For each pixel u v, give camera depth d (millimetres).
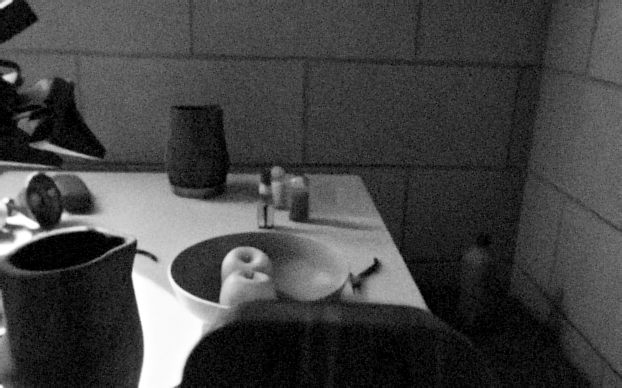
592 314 1199
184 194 1229
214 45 1345
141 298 833
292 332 91
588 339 1213
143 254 963
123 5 1303
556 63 1354
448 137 1456
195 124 1181
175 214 1144
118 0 1299
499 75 1417
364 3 1341
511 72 1417
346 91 1401
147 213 1144
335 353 90
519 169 1496
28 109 518
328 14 1343
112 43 1326
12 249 557
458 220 1527
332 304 113
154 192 1261
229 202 1219
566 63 1309
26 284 508
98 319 533
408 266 1557
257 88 1382
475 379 90
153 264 935
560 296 1328
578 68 1259
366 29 1360
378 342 91
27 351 525
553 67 1368
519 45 1398
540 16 1381
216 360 90
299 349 90
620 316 1106
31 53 1319
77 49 1324
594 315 1192
